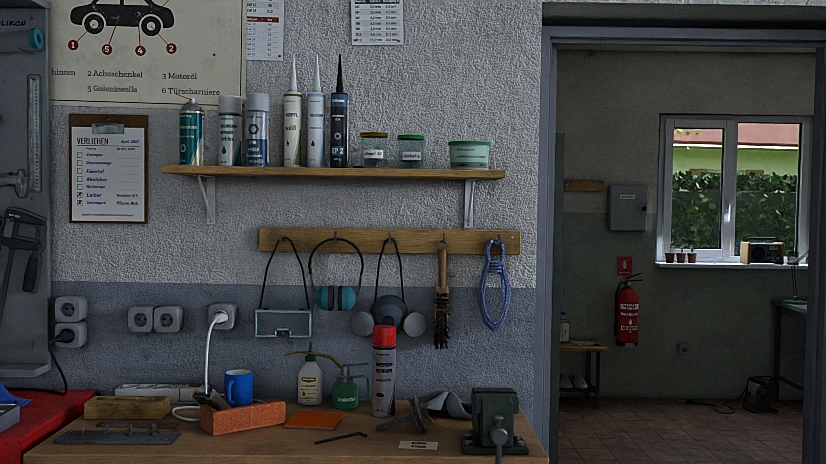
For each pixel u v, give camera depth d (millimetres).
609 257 5740
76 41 2168
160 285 2202
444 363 2224
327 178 2195
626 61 5680
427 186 2203
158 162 2187
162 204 2192
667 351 5775
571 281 5742
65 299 2149
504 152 2202
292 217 2198
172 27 2170
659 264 5654
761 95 5704
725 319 5769
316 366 2146
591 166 5709
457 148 2047
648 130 5705
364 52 2186
